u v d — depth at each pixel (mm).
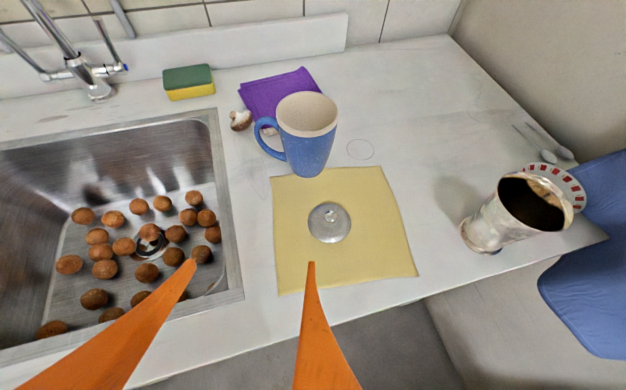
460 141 490
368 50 640
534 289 633
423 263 368
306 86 547
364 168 451
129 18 482
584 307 368
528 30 518
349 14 581
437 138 493
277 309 333
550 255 378
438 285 353
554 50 484
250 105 516
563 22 461
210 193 655
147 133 507
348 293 345
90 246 578
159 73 559
